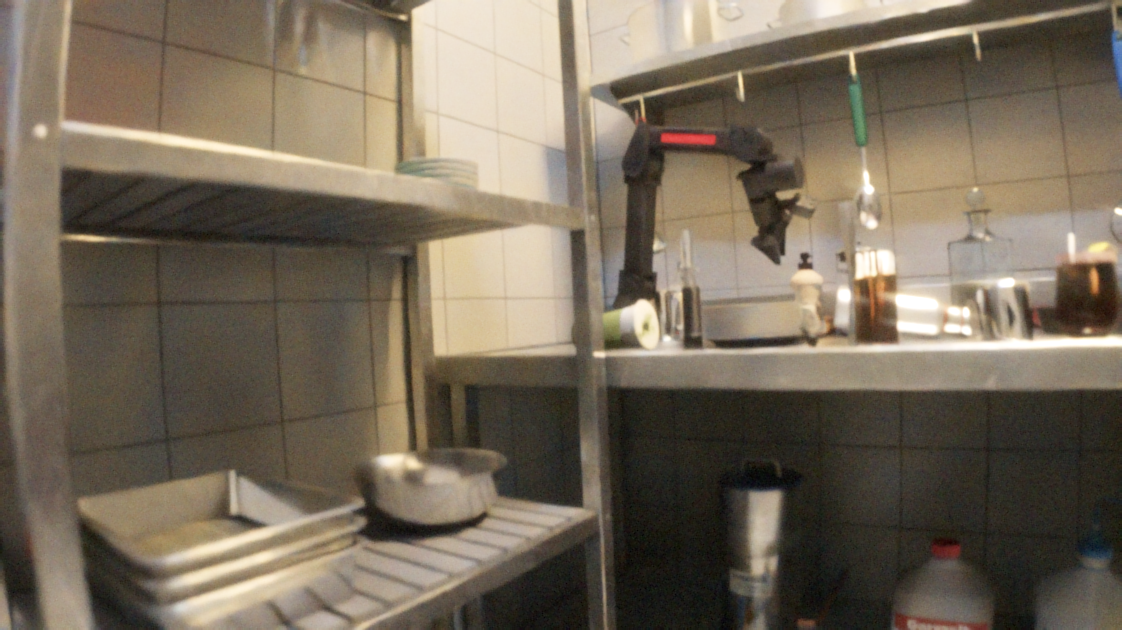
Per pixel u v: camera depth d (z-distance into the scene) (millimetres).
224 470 873
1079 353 673
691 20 1424
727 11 1479
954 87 1325
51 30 405
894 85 1404
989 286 820
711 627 1382
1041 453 1241
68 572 404
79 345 766
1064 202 1204
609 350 1273
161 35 861
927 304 998
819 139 1517
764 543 1234
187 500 811
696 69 1446
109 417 794
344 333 1140
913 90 1380
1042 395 1241
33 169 399
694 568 1738
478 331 1435
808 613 1396
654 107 1726
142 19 835
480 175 1462
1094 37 1146
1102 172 1157
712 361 957
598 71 1875
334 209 811
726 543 1295
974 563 1320
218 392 935
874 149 1442
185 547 718
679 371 989
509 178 1548
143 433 833
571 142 1025
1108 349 654
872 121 1440
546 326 1645
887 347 815
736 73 1393
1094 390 1178
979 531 1316
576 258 1026
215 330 936
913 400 1408
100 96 790
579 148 1017
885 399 1446
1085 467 1187
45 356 404
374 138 1211
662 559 1795
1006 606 1275
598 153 1884
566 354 1110
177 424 876
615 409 1782
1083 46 1160
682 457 1755
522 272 1574
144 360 841
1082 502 1189
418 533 930
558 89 1739
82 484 756
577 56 1016
